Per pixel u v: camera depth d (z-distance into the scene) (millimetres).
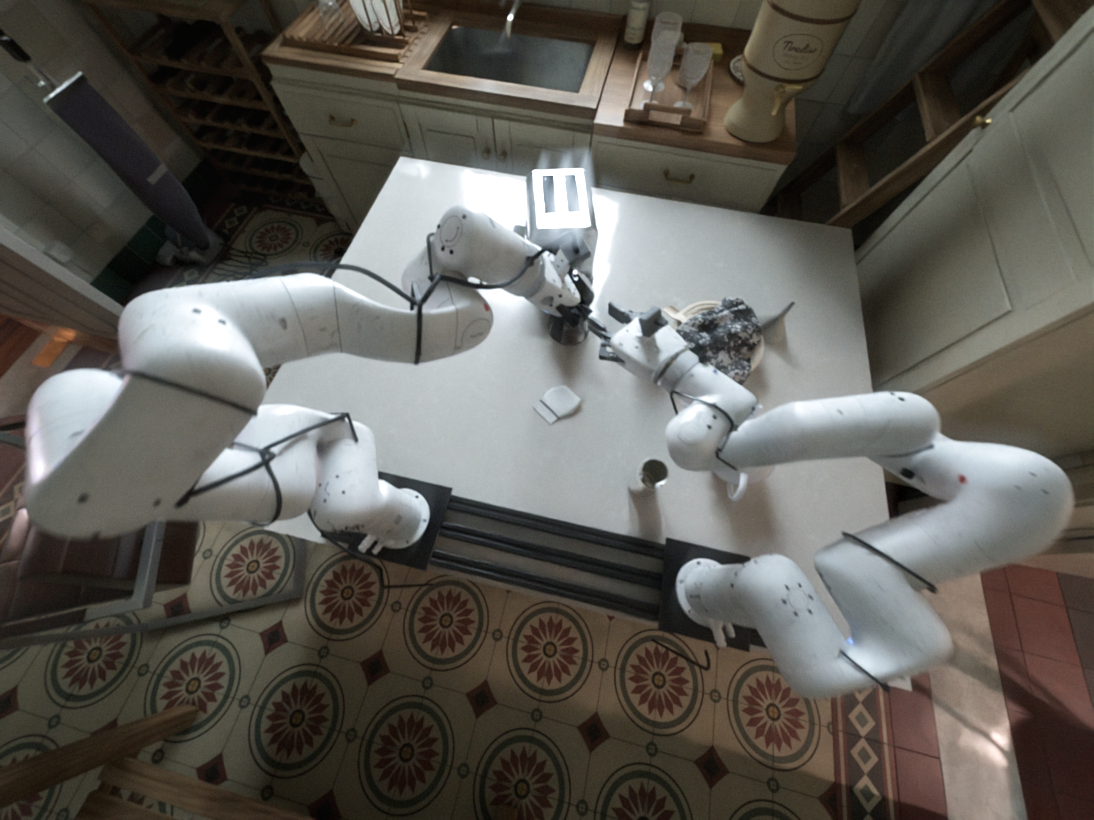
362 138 1538
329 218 2305
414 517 805
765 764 1304
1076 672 1417
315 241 2231
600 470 943
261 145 2030
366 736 1325
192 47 1718
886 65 1372
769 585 531
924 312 1079
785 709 1365
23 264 1204
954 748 1325
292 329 373
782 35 998
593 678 1397
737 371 987
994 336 873
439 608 1483
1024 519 433
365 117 1457
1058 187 814
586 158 1403
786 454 559
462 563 833
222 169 2237
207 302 337
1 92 1519
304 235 2249
